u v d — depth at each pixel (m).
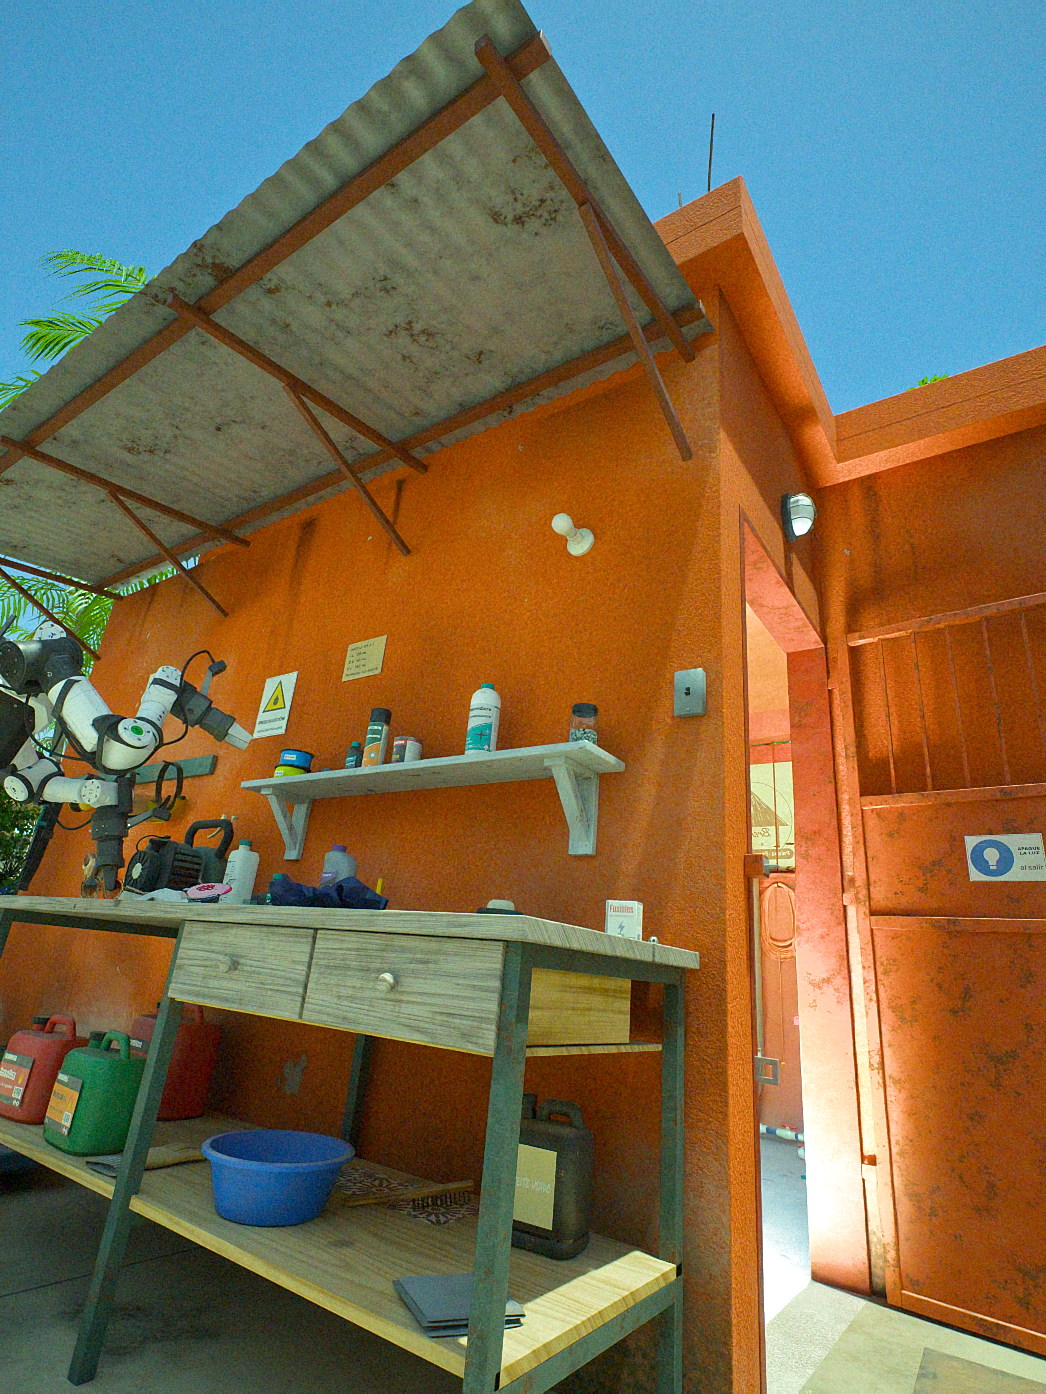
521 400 2.524
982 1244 1.941
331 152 1.667
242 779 2.819
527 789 2.002
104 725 1.615
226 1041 2.349
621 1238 1.466
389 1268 1.202
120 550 3.730
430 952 1.175
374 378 2.438
